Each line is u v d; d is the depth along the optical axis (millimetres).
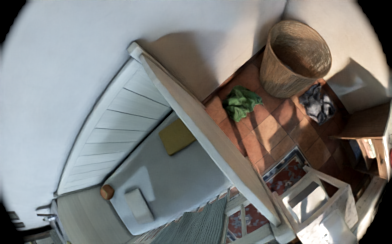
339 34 377
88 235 569
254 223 953
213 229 351
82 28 206
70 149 480
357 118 512
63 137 402
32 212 439
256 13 552
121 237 765
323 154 816
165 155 771
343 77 562
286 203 719
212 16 437
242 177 202
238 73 1156
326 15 369
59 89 272
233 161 250
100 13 209
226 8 431
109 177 959
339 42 420
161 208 750
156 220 757
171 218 728
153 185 785
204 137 206
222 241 291
